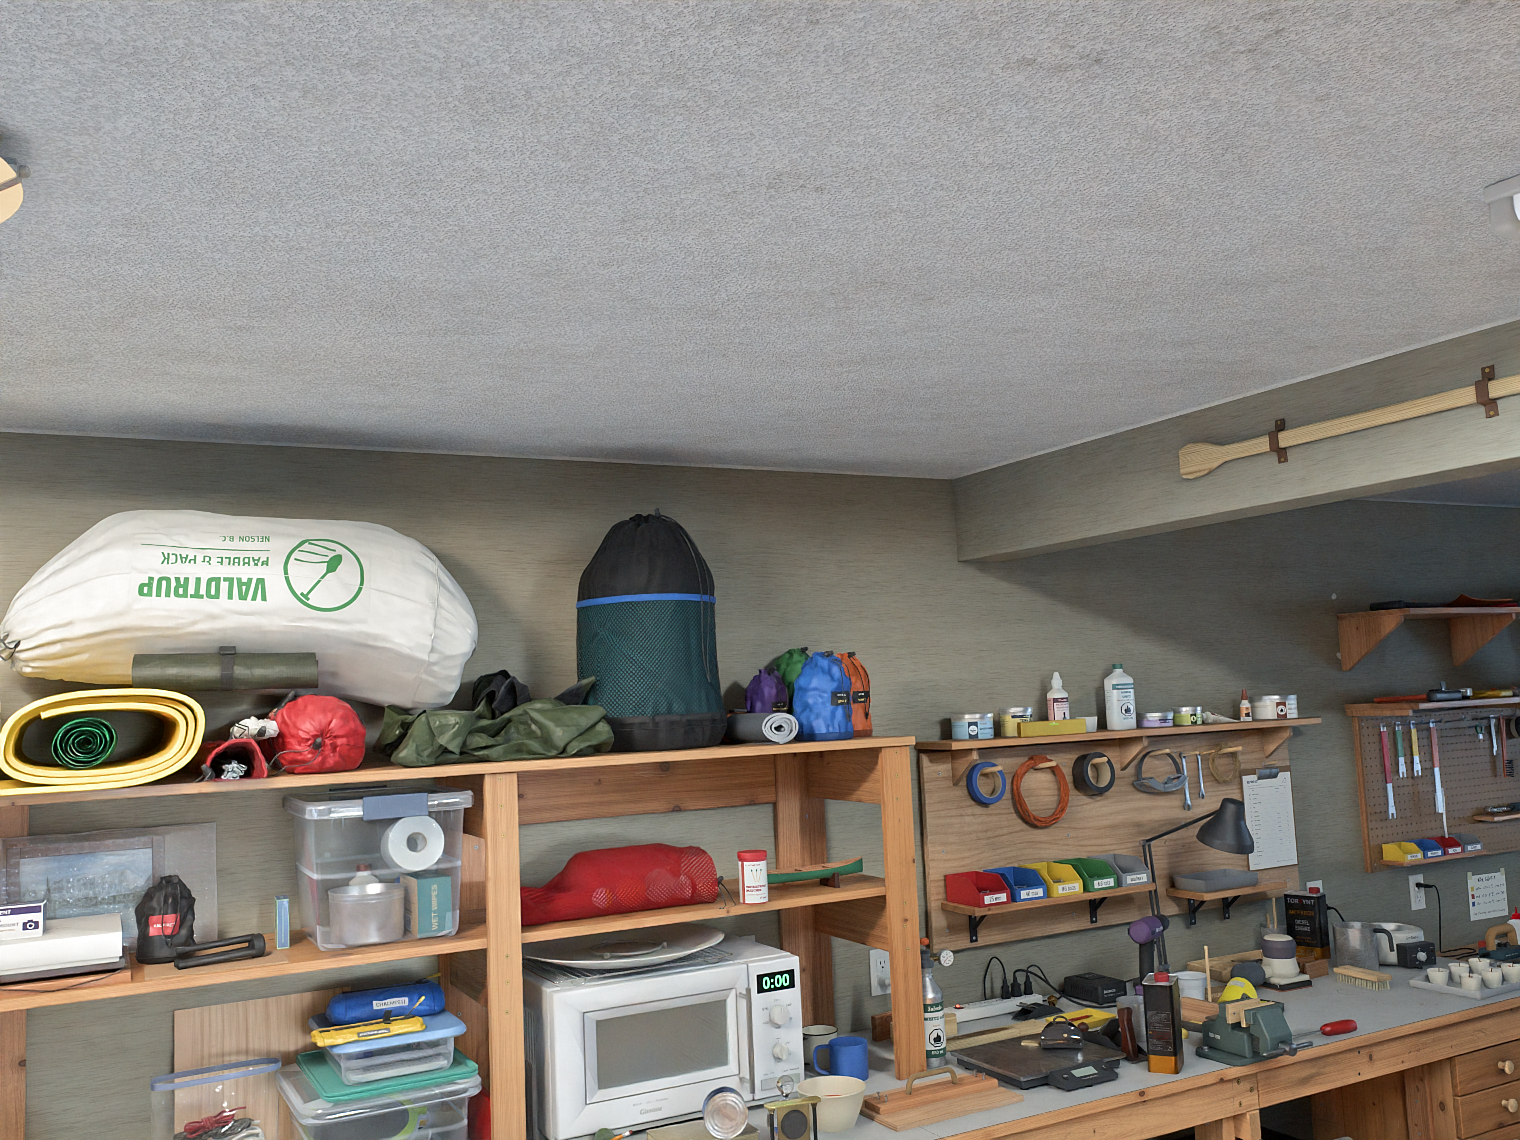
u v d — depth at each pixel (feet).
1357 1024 10.275
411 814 7.970
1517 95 4.401
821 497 11.137
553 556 9.938
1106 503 10.047
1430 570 14.924
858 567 11.237
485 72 3.929
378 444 9.293
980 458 10.934
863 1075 9.337
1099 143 4.643
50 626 7.400
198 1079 7.780
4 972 6.941
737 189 4.919
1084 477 10.269
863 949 10.848
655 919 8.635
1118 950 12.139
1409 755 14.263
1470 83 4.294
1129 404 9.054
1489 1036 10.767
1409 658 14.579
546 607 9.867
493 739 8.371
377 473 9.375
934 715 11.445
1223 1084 9.324
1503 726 14.956
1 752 6.743
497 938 8.063
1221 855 12.717
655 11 3.624
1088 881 11.289
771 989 8.875
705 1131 8.136
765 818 10.550
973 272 6.025
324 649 8.094
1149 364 7.930
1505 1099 10.852
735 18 3.680
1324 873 13.556
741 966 8.793
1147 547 12.871
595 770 9.838
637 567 9.071
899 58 3.955
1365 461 8.029
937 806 11.201
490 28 3.676
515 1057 8.035
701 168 4.710
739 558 10.697
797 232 5.404
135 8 3.494
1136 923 10.780
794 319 6.653
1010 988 11.512
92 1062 8.140
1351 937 11.952
